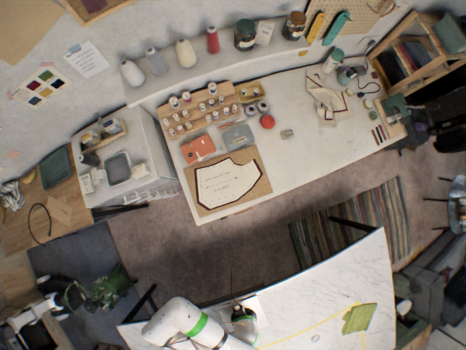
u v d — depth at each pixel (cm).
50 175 86.1
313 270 98.7
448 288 114.0
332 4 52.4
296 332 95.8
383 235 99.2
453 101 87.1
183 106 93.0
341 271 98.3
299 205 173.2
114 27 41.0
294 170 100.4
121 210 124.1
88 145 78.8
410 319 134.3
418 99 146.6
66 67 44.6
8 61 27.8
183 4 43.2
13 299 116.2
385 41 83.9
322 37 75.3
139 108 83.3
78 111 68.8
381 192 172.5
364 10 56.2
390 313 94.7
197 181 99.2
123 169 78.4
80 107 67.2
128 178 77.4
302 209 172.9
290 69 107.0
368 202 172.0
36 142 69.4
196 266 170.4
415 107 76.7
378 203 171.8
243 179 98.9
